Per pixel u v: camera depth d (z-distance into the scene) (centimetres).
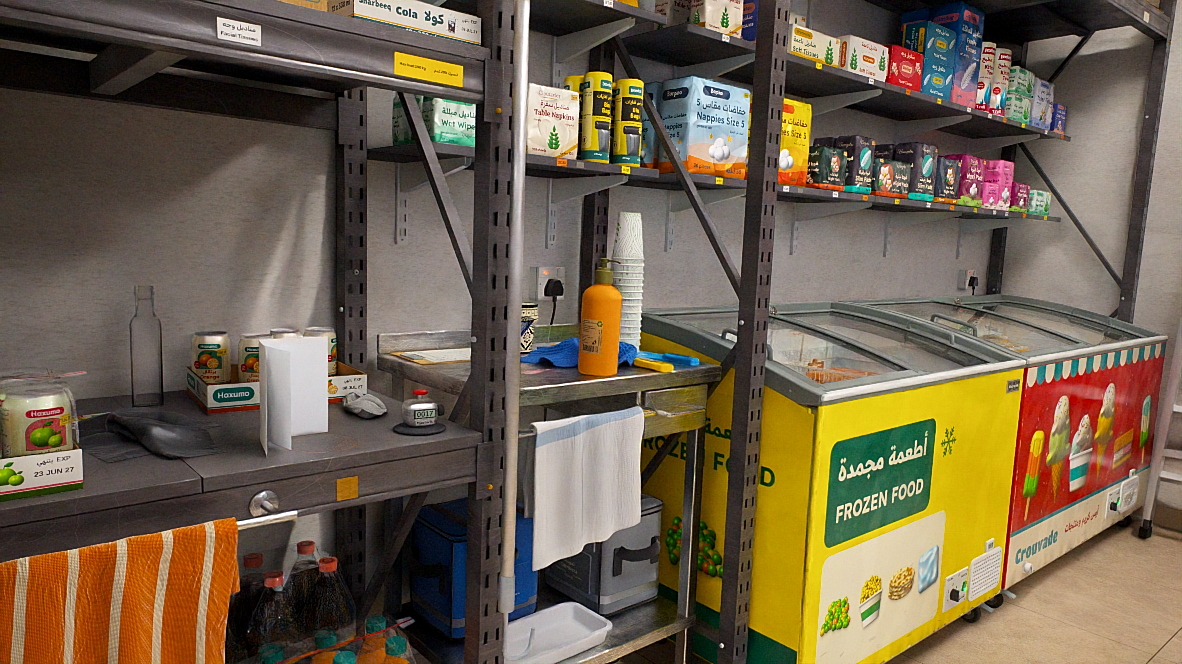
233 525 96.4
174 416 123.0
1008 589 266.3
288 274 163.2
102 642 88.8
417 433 123.7
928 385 194.9
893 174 258.7
